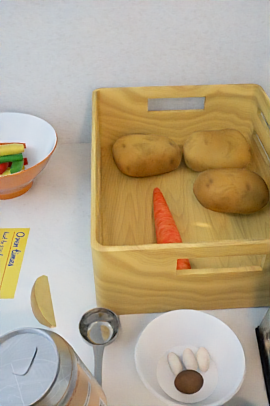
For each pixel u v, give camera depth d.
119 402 0.379
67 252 0.508
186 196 0.570
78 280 0.478
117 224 0.531
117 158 0.576
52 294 0.464
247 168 0.616
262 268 0.407
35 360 0.282
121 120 0.626
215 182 0.512
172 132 0.646
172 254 0.385
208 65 0.608
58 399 0.271
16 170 0.555
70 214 0.556
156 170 0.578
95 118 0.536
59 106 0.633
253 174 0.528
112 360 0.408
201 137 0.585
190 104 0.646
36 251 0.509
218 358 0.399
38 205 0.568
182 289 0.419
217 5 0.555
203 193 0.518
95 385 0.329
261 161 0.602
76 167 0.629
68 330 0.432
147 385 0.355
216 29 0.575
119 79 0.612
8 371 0.281
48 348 0.287
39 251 0.509
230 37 0.584
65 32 0.564
